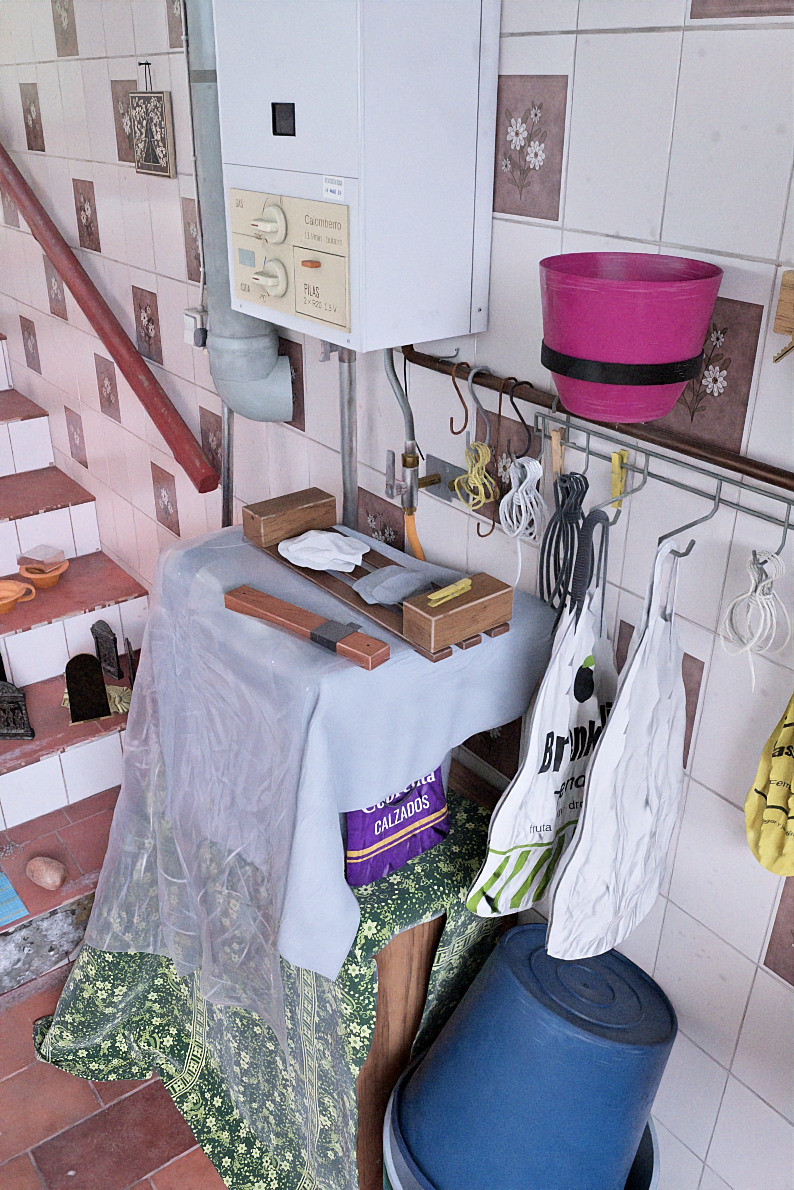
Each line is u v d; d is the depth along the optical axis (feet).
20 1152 5.839
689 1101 4.650
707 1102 4.546
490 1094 4.113
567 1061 3.996
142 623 8.853
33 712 8.026
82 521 9.234
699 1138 4.664
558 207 3.802
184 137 5.995
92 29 6.610
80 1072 6.277
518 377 4.245
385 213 3.770
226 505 6.355
